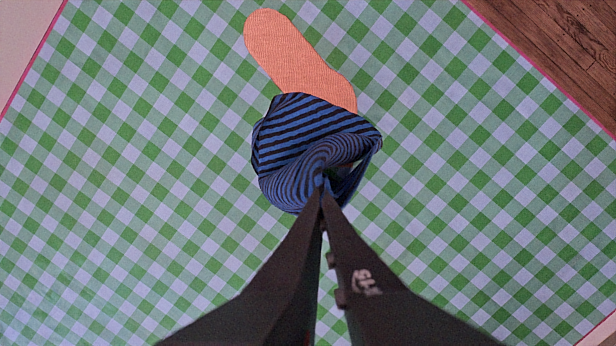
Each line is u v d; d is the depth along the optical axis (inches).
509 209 12.57
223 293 13.93
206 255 13.61
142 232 13.55
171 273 13.86
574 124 11.82
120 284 14.09
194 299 14.06
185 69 12.13
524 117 11.87
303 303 2.56
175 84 12.26
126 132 12.73
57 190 13.37
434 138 12.18
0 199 13.58
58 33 12.10
